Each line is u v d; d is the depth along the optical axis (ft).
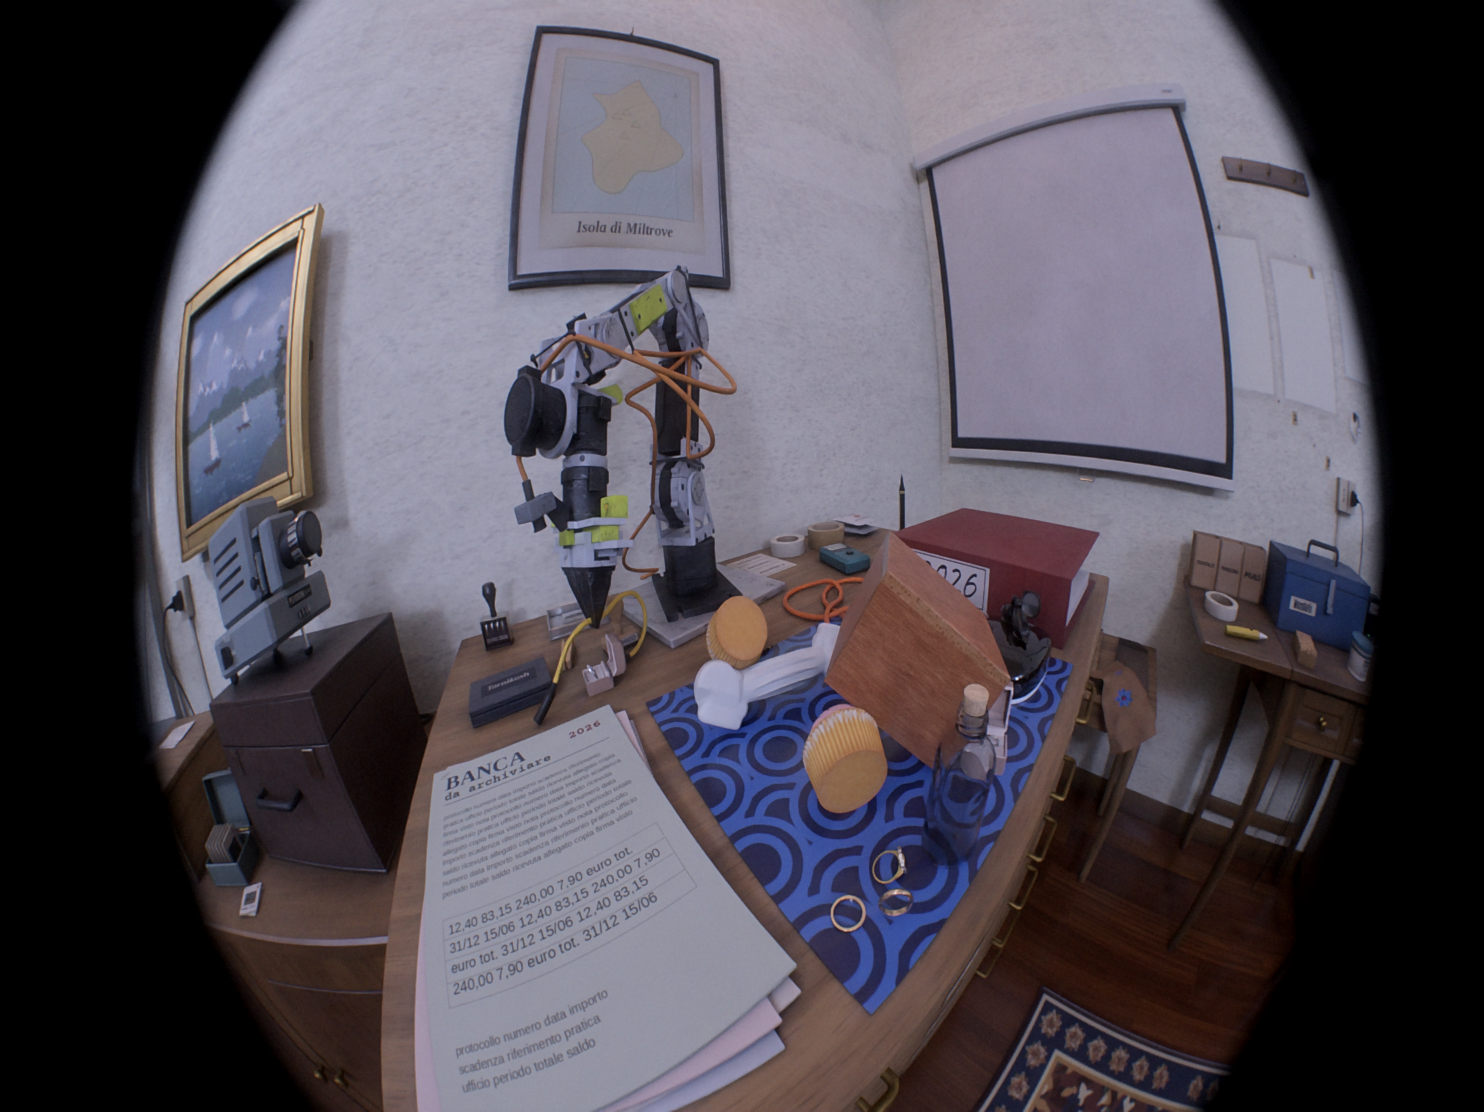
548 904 0.557
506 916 0.505
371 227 1.093
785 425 3.107
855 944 0.523
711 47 2.153
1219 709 1.619
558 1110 0.220
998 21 2.053
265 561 0.554
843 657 0.893
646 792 0.871
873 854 0.694
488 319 1.736
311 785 0.548
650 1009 0.407
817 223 3.055
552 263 1.882
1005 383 3.591
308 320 0.858
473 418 1.779
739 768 0.990
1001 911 1.376
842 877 0.658
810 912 0.598
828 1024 0.403
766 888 0.658
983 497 4.235
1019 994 1.678
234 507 0.579
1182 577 2.114
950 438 4.511
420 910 0.457
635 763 0.967
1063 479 3.286
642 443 2.440
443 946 0.388
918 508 4.429
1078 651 1.154
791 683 1.190
